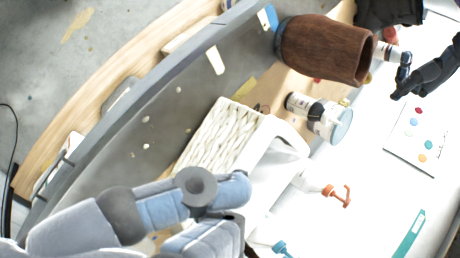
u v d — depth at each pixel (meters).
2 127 0.667
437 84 0.212
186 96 0.338
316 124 0.600
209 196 0.075
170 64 0.445
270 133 0.284
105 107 0.789
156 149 0.346
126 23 0.921
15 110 0.702
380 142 0.712
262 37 0.379
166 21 0.861
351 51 0.285
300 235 0.652
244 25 0.342
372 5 0.490
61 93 0.854
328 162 0.764
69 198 0.270
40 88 0.765
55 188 0.370
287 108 0.513
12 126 0.713
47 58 0.733
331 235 0.609
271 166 0.405
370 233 0.555
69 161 0.371
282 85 0.482
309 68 0.358
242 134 0.317
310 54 0.336
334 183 0.708
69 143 0.719
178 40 0.877
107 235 0.054
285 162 0.402
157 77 0.433
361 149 0.733
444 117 0.617
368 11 0.513
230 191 0.080
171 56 0.471
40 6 0.591
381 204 0.590
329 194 0.462
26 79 0.695
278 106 0.509
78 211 0.054
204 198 0.074
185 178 0.077
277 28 0.387
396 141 0.676
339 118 0.543
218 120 0.359
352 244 0.561
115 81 0.842
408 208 0.537
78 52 0.830
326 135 0.584
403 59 0.243
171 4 1.017
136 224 0.062
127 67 0.850
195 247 0.060
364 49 0.341
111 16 0.854
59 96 0.853
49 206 0.266
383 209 0.578
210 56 0.331
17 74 0.649
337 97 0.721
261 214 0.400
